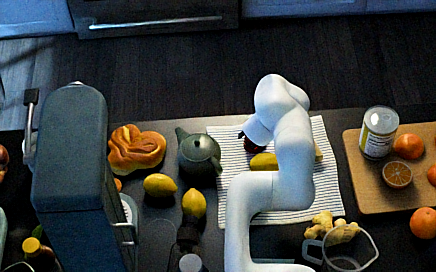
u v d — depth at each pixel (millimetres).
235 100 3032
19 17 3106
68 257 1363
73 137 1252
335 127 1793
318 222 1600
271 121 1415
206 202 1678
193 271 1279
